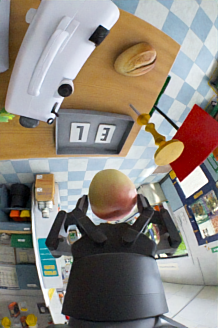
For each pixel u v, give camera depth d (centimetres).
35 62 9.3
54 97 14.8
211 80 92.2
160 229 13.0
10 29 9.8
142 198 16.8
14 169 151.9
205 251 161.5
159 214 13.6
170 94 114.0
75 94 34.2
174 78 95.2
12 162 140.1
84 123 43.7
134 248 9.2
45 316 80.5
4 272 106.2
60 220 12.8
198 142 31.3
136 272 5.2
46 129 42.0
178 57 72.4
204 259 156.9
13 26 9.5
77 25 6.7
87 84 32.2
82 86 32.4
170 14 34.3
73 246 9.6
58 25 6.1
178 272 213.6
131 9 34.8
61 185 220.1
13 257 131.3
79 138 49.0
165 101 122.3
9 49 14.2
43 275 109.5
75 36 8.0
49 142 47.5
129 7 33.3
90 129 47.6
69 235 548.7
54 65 10.6
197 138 31.4
